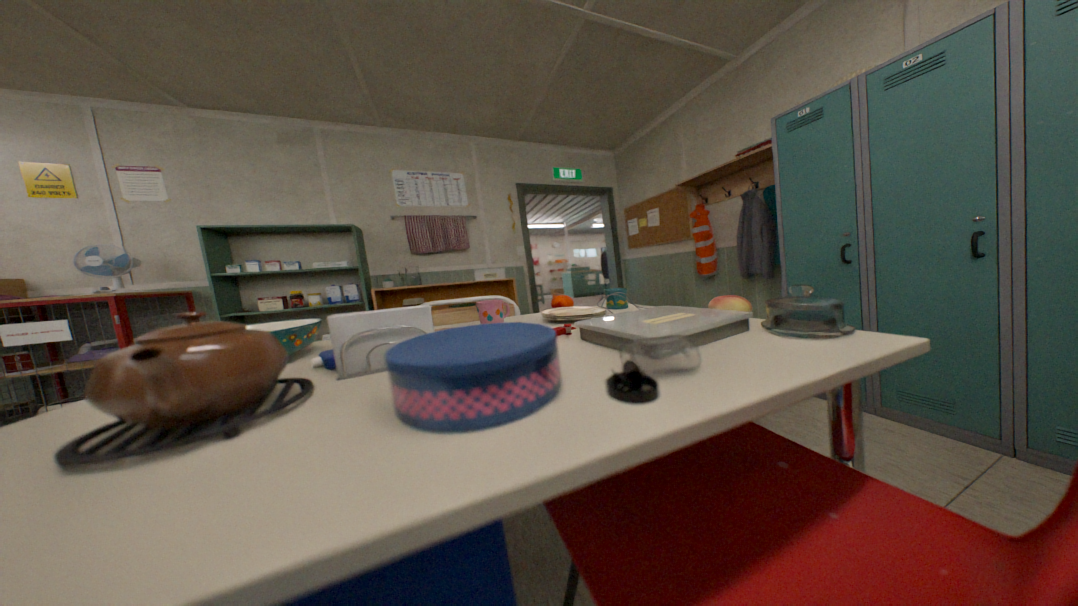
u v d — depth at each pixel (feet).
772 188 5.457
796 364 1.128
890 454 3.042
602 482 1.480
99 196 5.768
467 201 8.404
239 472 0.708
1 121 5.306
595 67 5.842
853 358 1.145
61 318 5.605
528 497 0.603
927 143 3.042
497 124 7.732
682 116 7.380
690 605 0.927
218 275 5.899
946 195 2.979
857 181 3.577
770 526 1.202
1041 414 2.668
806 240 4.157
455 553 1.141
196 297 6.310
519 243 9.011
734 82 6.077
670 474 1.531
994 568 0.915
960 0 3.501
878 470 2.835
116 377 0.808
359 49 4.958
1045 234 2.527
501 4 4.338
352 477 0.657
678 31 5.096
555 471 0.629
